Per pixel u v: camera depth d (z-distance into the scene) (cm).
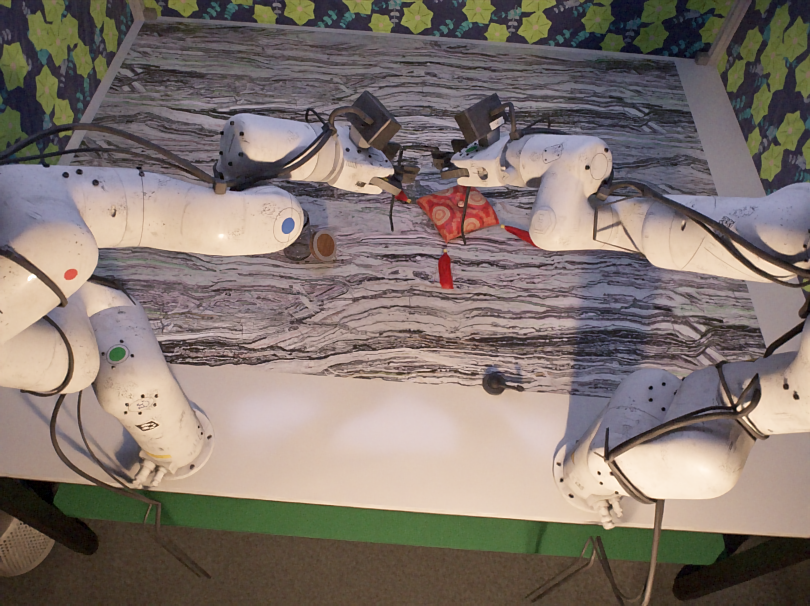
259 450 104.4
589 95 162.4
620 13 165.1
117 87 155.5
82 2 144.5
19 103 124.1
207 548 164.5
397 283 125.0
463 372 114.3
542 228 79.7
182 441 95.3
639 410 77.9
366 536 146.1
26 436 103.7
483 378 113.2
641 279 128.5
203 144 145.2
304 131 77.7
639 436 70.3
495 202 138.9
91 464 101.6
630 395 80.2
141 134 146.2
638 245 81.5
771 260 58.1
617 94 163.2
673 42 171.0
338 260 127.6
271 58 165.0
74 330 71.8
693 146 153.0
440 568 164.5
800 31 135.7
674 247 66.7
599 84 165.3
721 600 162.8
